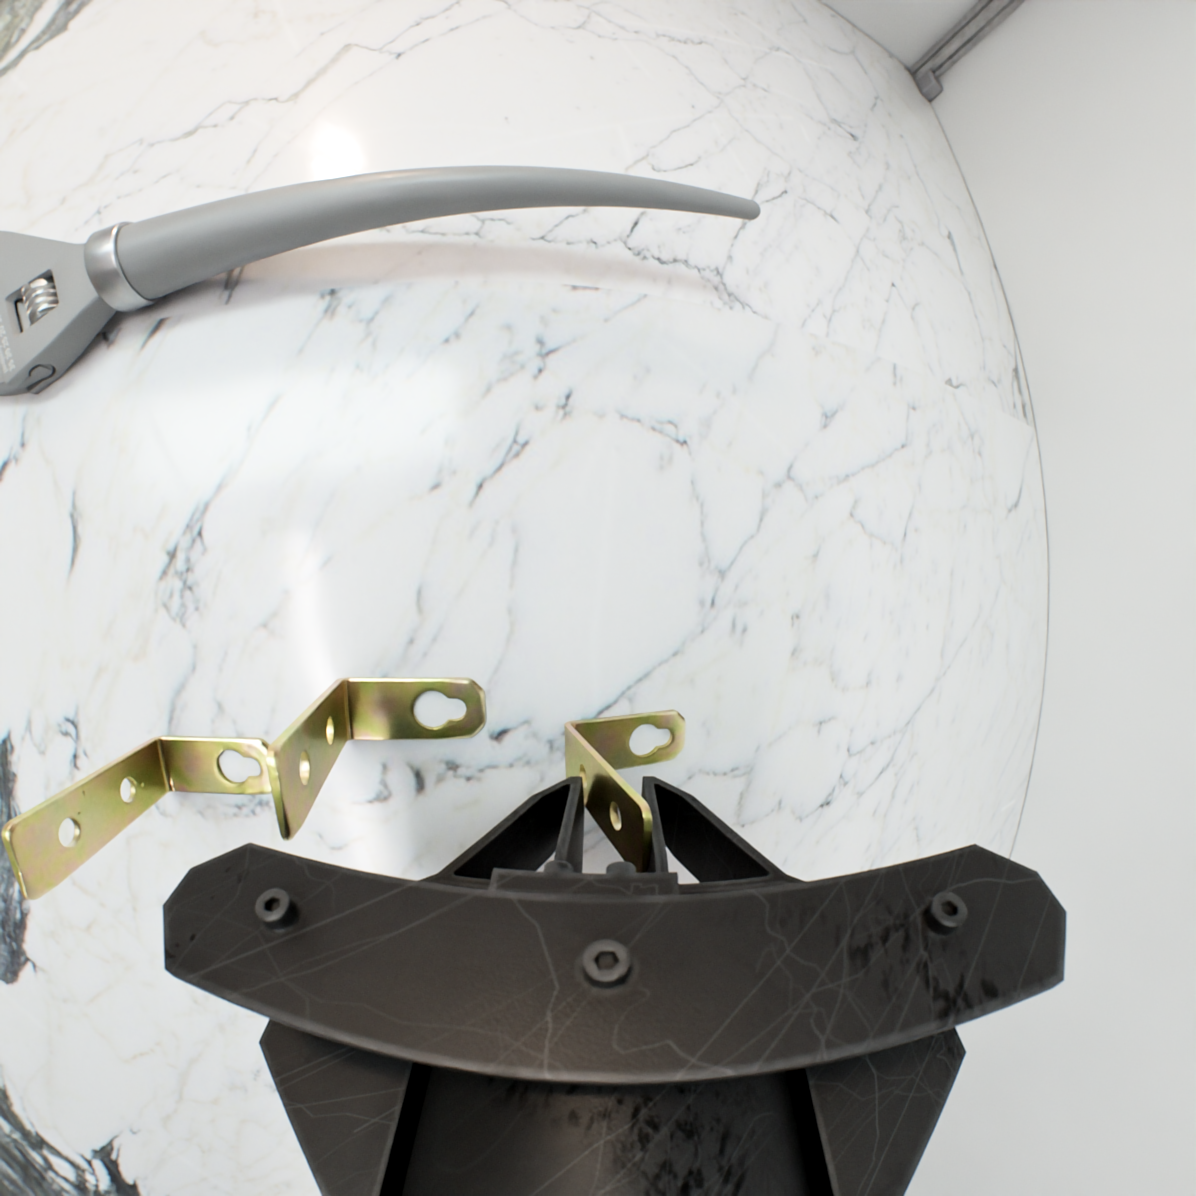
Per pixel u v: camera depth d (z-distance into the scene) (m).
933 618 0.201
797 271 0.160
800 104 0.161
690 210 0.107
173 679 0.096
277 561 0.106
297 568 0.109
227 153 0.080
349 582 0.114
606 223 0.130
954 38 0.167
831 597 0.171
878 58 0.195
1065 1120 0.179
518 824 0.094
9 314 0.055
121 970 0.084
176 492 0.093
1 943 0.066
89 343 0.073
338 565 0.113
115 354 0.079
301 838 0.111
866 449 0.176
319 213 0.078
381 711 0.117
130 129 0.065
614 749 0.141
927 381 0.195
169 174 0.074
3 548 0.070
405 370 0.114
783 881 0.074
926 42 0.183
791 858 0.177
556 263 0.125
